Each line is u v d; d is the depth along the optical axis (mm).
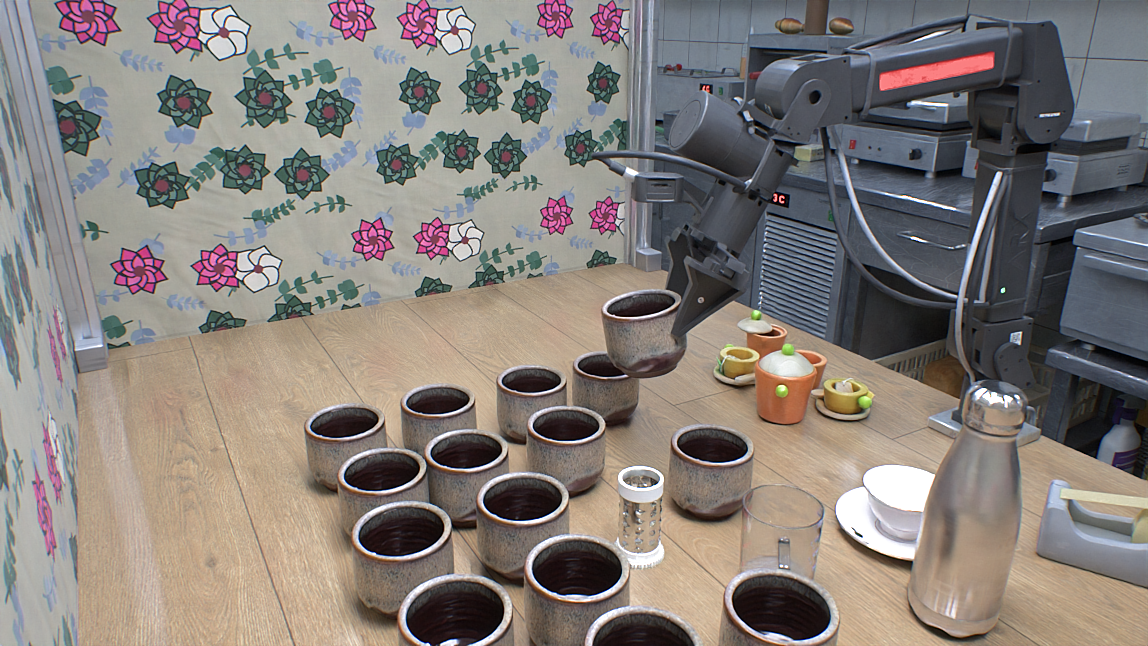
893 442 957
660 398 1067
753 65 2950
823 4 2662
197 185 1212
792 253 2477
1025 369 905
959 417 971
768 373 975
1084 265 1736
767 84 770
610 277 1557
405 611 582
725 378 1096
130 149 1154
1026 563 746
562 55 1441
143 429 987
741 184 752
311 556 756
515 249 1517
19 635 452
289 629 666
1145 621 674
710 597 703
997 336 892
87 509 827
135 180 1170
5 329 614
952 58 769
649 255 1578
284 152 1259
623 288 1495
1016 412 589
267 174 1257
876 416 1019
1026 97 783
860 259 2248
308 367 1160
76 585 708
